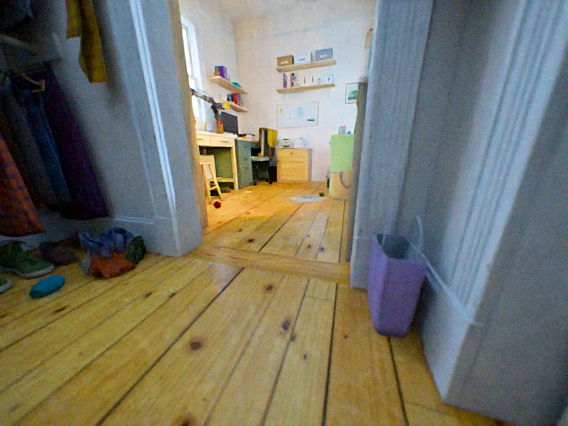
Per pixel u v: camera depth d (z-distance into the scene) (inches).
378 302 22.00
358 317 25.56
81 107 38.83
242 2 123.12
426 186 25.22
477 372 14.92
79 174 41.29
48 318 26.22
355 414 16.08
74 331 24.19
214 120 129.62
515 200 11.51
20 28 35.03
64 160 40.37
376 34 22.43
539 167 10.78
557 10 9.99
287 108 145.91
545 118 10.18
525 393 14.30
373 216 27.49
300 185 133.68
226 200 92.96
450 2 20.01
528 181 11.08
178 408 16.65
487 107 15.75
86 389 18.12
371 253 26.63
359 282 30.65
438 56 21.42
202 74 115.35
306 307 27.37
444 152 22.27
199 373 19.30
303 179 138.77
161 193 38.03
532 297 12.46
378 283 22.15
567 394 13.47
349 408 16.46
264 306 27.67
